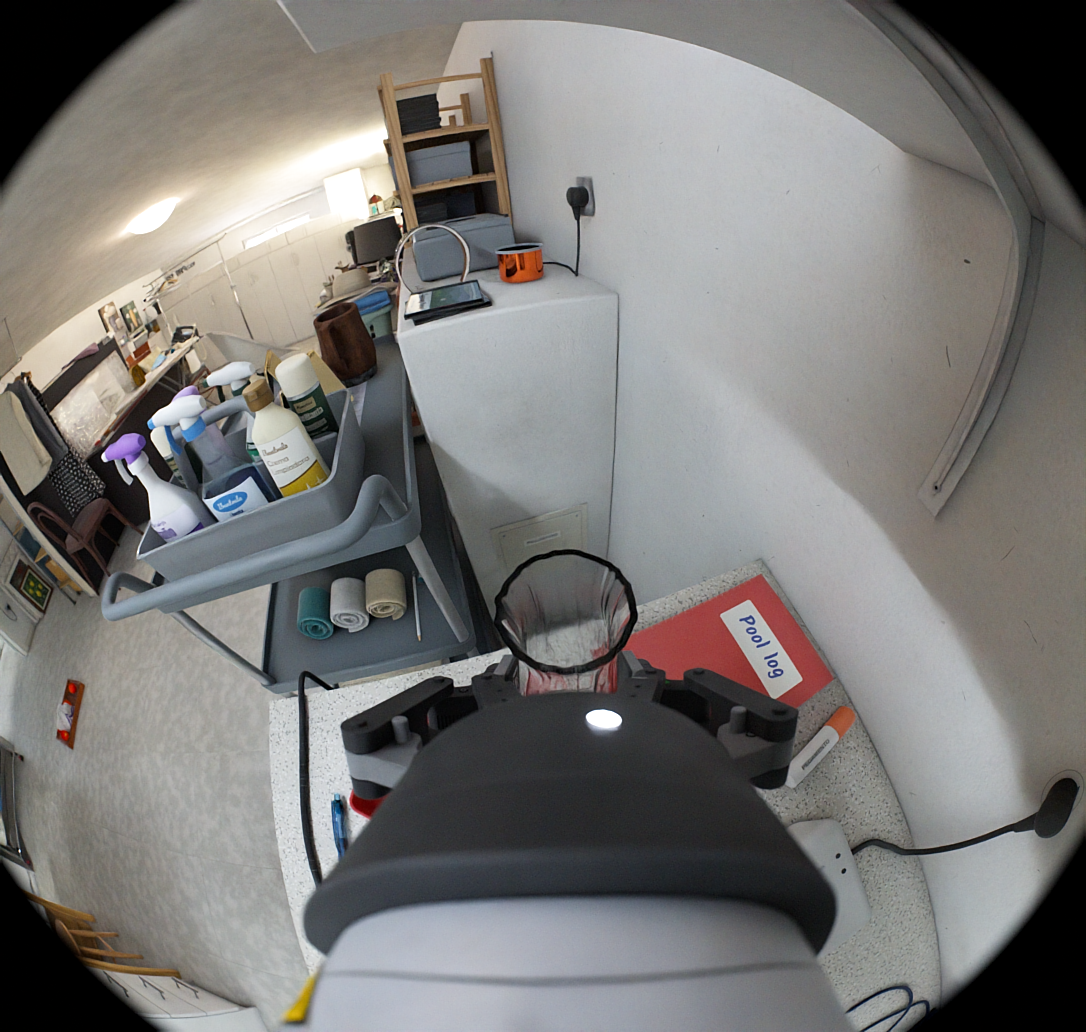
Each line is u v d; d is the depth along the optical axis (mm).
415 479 583
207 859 692
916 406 180
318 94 877
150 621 1415
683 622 371
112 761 847
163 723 1047
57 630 1335
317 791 285
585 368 656
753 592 382
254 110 723
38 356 1386
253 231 4599
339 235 3265
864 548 265
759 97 155
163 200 1107
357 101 1174
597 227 544
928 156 65
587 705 59
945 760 159
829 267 207
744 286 312
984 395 113
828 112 113
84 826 510
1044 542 88
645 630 370
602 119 369
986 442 128
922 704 199
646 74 240
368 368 813
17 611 1120
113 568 1718
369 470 599
